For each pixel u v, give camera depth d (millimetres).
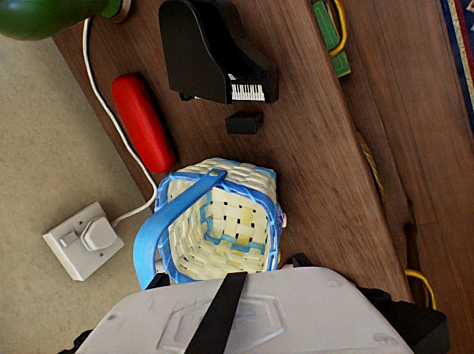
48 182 459
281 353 69
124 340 88
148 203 527
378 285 414
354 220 387
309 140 366
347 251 413
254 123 350
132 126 437
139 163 516
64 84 517
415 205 1125
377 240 384
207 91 257
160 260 468
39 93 479
